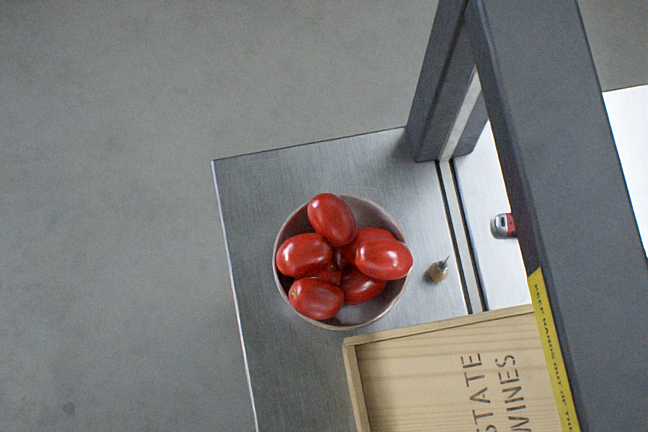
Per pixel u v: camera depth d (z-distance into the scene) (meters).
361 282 1.163
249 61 2.115
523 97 0.760
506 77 0.764
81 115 2.082
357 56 2.120
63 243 2.016
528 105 0.759
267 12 2.143
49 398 1.942
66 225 2.025
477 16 0.788
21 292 1.991
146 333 1.974
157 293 1.994
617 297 0.724
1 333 1.971
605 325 0.719
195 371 1.957
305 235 1.125
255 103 2.092
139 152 2.064
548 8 0.778
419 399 1.101
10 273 2.000
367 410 1.098
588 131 0.754
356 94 2.100
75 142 2.068
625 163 1.273
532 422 1.097
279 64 2.114
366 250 1.107
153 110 2.086
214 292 1.995
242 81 2.104
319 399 1.197
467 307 1.228
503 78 0.764
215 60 2.115
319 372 1.205
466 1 0.823
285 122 2.083
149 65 2.110
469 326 1.121
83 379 1.951
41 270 2.002
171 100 2.092
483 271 1.237
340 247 1.160
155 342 1.970
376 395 1.102
